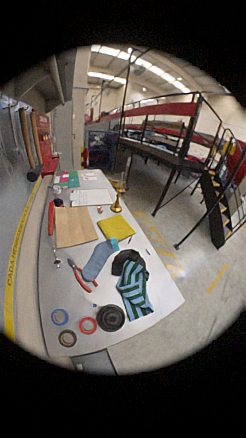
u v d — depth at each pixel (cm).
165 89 847.5
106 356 22.1
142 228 179.4
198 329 56.2
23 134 25.9
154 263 44.5
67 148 121.2
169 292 33.8
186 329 60.2
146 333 63.4
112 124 350.3
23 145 31.3
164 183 358.8
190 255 141.8
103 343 18.7
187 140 109.2
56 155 102.6
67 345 15.6
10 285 15.5
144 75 652.9
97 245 49.0
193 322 64.8
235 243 163.6
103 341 19.3
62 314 24.4
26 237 34.0
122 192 253.5
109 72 624.2
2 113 13.8
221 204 188.1
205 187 170.4
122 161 508.0
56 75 17.8
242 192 138.5
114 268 40.1
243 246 155.3
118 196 63.6
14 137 20.1
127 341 57.4
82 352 15.3
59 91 31.9
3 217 20.0
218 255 139.9
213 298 82.8
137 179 344.8
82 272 36.7
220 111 525.1
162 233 174.9
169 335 58.6
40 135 51.9
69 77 27.1
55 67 13.3
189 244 159.4
